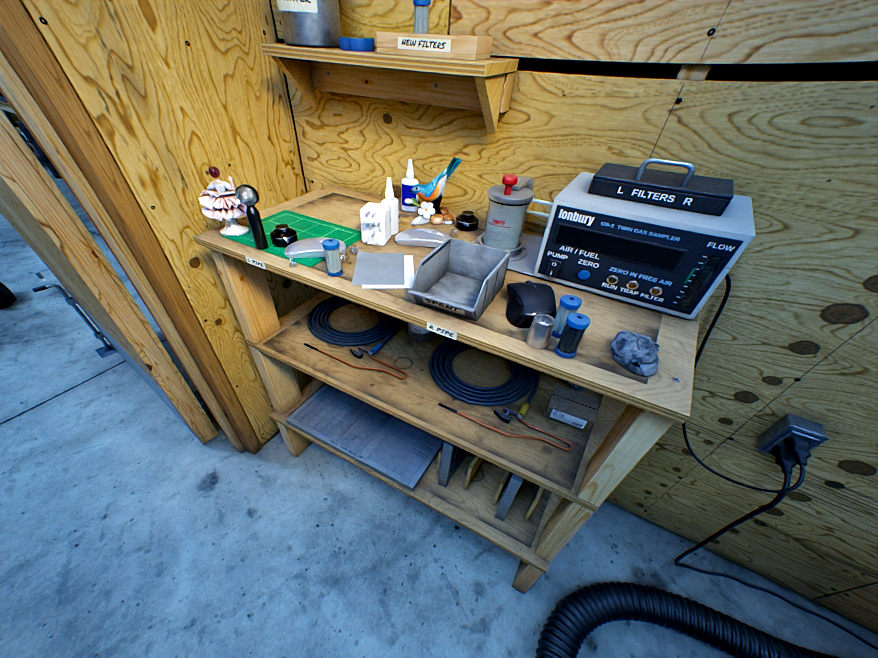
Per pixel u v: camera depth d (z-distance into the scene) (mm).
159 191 787
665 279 571
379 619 1032
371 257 726
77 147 670
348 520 1231
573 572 1134
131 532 1190
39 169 767
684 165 531
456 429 807
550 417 828
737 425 882
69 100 636
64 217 824
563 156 725
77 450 1406
